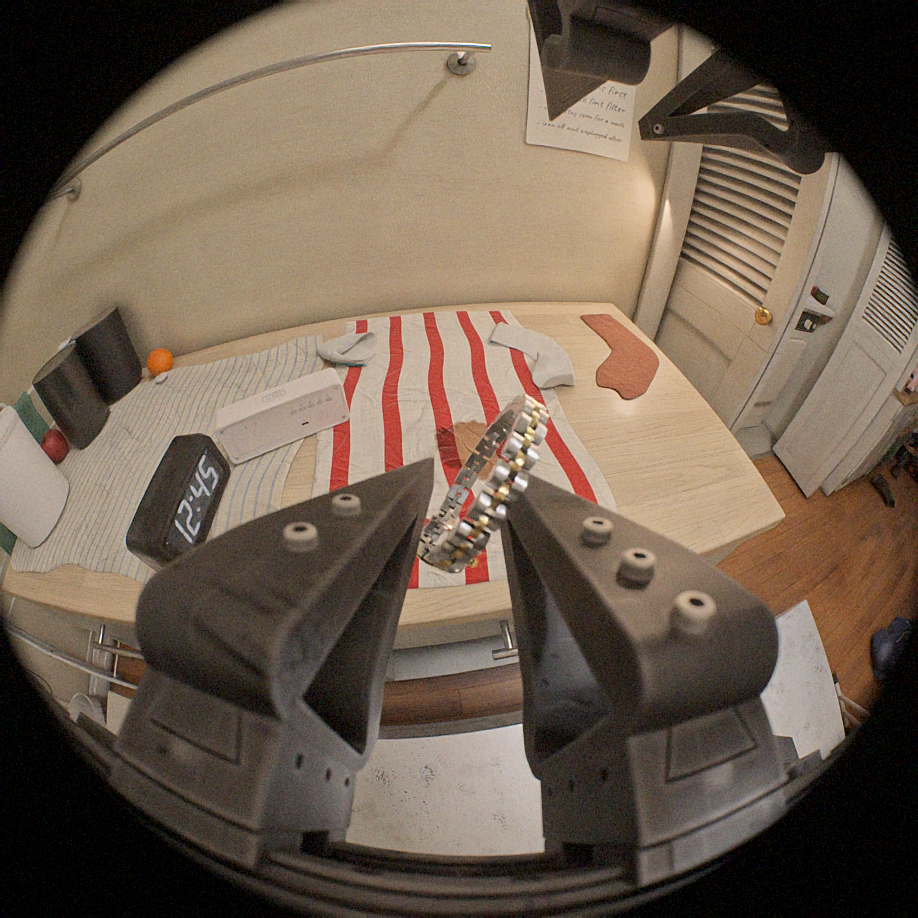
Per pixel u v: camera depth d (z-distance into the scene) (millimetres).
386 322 593
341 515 52
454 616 273
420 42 216
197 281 484
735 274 477
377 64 284
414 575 295
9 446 198
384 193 462
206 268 473
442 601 280
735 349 528
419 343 543
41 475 266
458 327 577
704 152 400
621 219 535
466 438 403
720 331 554
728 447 395
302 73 267
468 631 385
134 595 254
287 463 376
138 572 271
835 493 1296
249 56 209
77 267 341
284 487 358
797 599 954
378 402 447
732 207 413
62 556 261
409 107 353
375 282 583
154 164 287
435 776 249
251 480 361
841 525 1150
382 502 60
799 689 243
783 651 287
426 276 592
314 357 525
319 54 203
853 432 942
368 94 324
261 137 333
